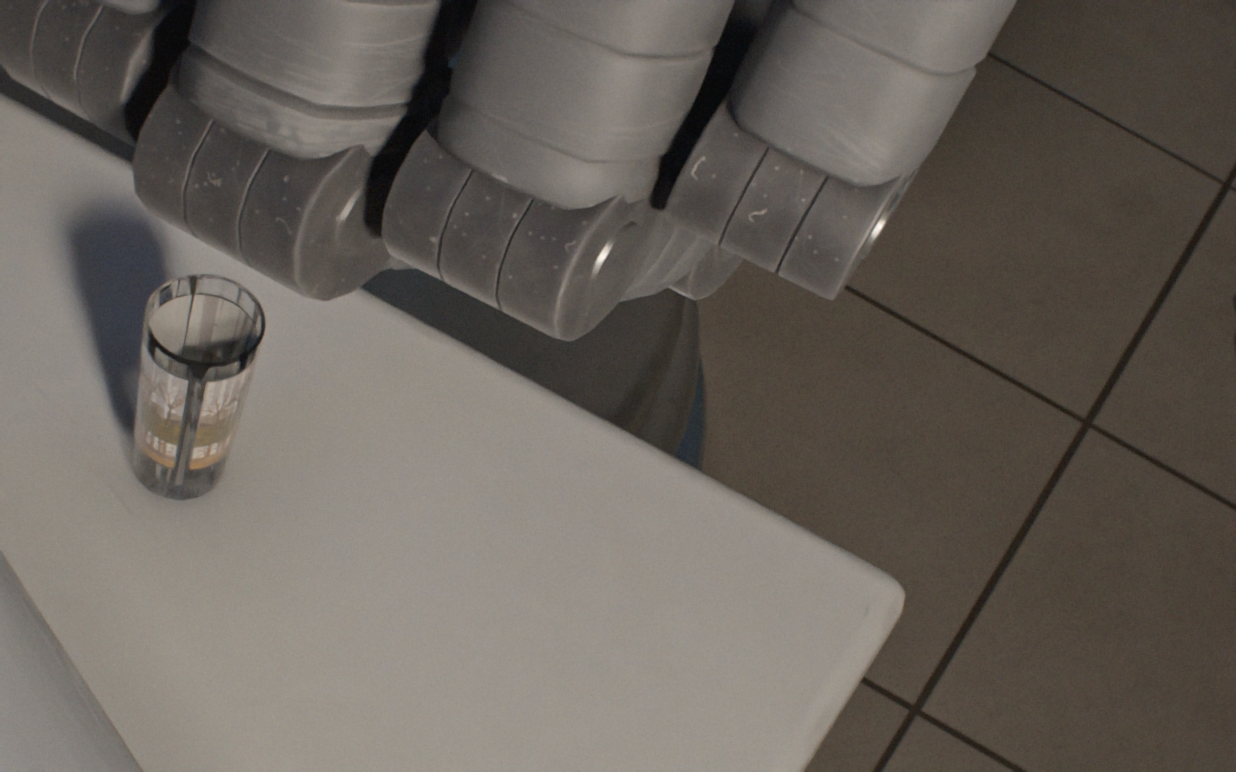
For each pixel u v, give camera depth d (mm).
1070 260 2008
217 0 273
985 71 2109
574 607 735
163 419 689
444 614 725
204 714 692
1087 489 1881
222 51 274
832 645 745
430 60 277
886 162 264
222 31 274
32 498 720
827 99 261
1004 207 2026
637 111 264
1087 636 1806
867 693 1743
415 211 275
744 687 731
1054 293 1985
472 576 734
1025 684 1773
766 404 1867
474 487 752
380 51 271
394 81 274
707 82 312
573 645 728
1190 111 2132
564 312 274
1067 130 2089
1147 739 1766
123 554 715
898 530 1826
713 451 1834
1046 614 1810
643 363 1518
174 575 715
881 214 268
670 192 290
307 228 276
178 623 706
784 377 1885
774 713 728
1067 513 1865
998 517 1850
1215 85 2157
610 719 716
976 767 1726
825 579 758
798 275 273
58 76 294
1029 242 2010
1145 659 1805
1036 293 1981
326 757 692
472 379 774
